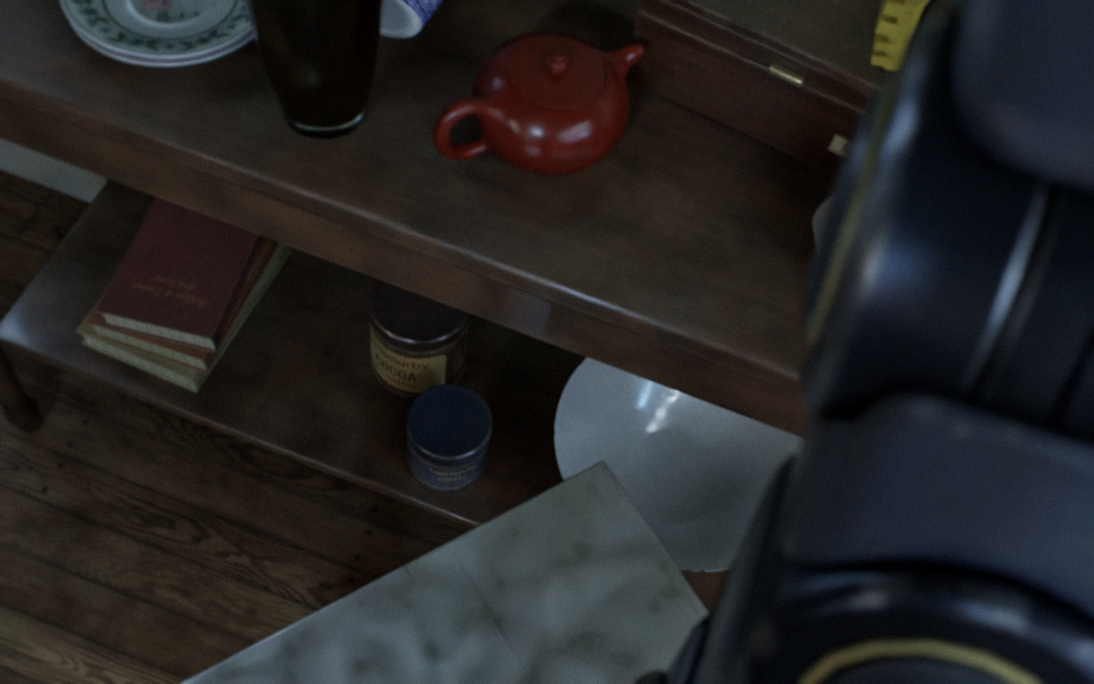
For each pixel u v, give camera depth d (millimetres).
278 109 714
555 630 661
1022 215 113
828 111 724
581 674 650
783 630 147
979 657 137
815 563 145
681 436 1287
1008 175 113
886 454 128
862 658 144
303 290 1302
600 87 689
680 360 764
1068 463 121
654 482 1252
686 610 681
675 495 1248
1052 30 106
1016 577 136
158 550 1335
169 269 1183
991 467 124
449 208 698
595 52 705
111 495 1358
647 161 745
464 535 680
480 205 703
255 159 691
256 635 1306
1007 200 113
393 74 745
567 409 1180
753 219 736
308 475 1417
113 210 1312
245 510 1379
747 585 177
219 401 1214
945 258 115
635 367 790
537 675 645
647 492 1244
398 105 733
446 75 753
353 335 1284
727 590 203
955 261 114
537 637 657
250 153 693
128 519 1347
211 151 688
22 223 1526
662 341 696
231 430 1201
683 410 1285
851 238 120
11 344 1205
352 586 1355
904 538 135
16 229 1520
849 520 137
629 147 749
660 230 718
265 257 1258
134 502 1359
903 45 510
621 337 764
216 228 1219
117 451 1387
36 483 1348
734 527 1200
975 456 124
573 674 649
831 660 146
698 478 1264
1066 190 112
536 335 797
